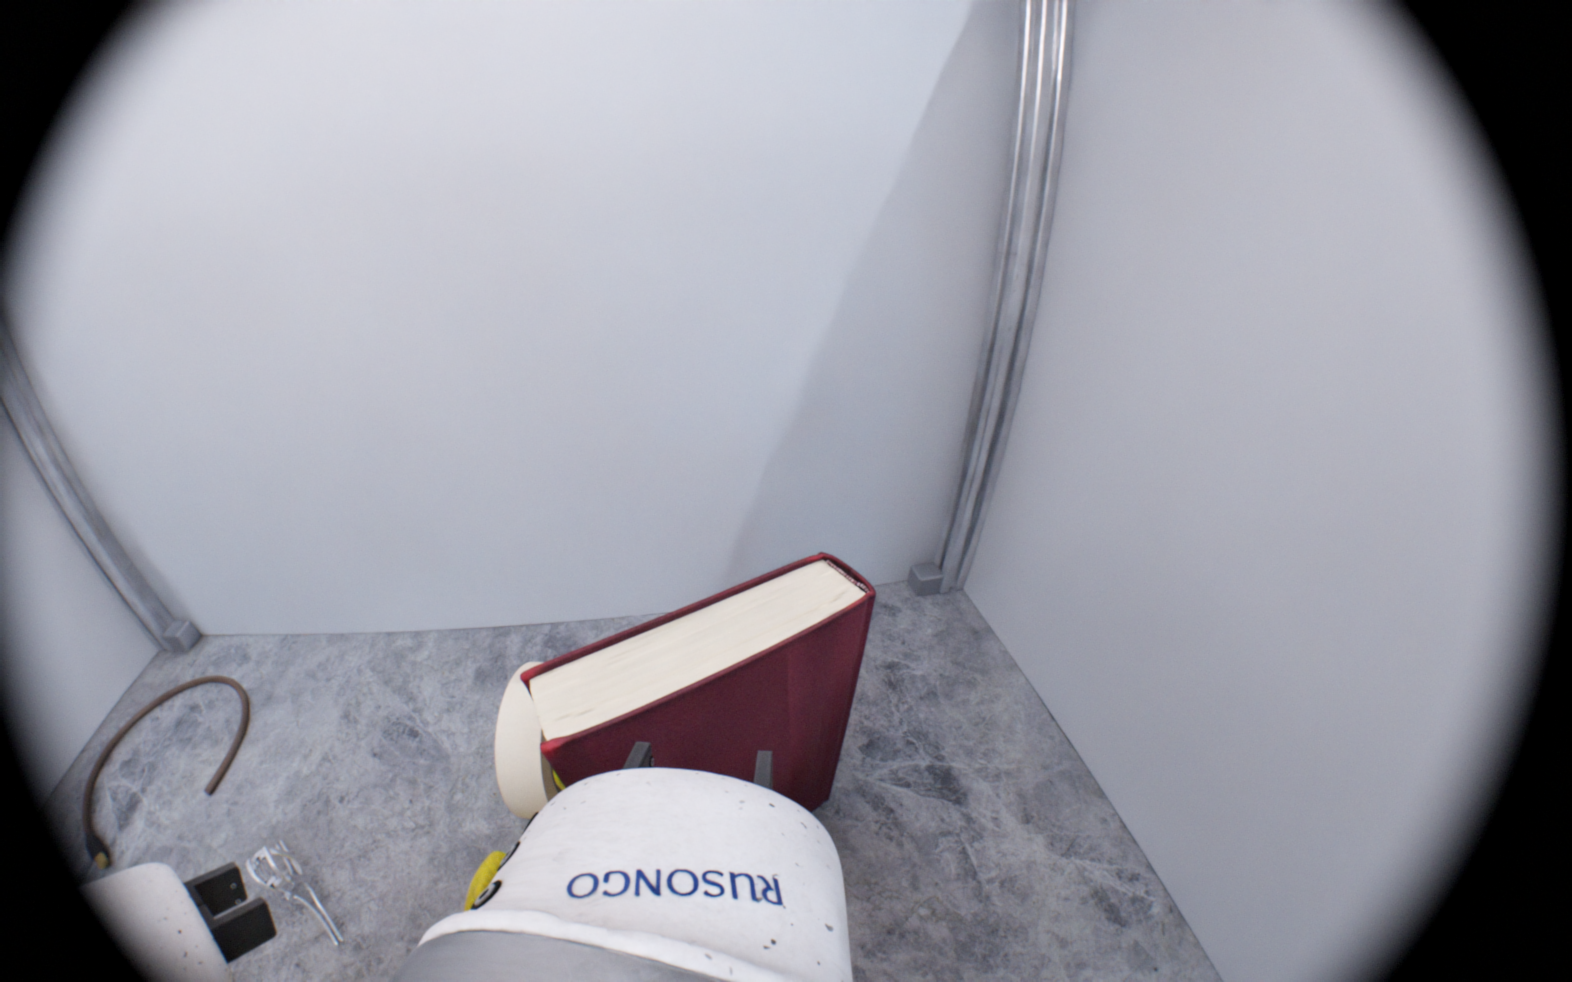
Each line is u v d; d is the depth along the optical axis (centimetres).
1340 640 14.9
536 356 33.4
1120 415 28.9
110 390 24.3
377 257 27.1
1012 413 40.5
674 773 9.6
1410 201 9.9
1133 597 28.6
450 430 34.7
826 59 26.4
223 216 22.1
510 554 41.6
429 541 39.3
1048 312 34.5
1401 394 12.0
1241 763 19.4
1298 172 14.3
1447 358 9.9
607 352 34.4
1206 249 20.4
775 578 21.9
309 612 40.4
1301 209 14.7
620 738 15.4
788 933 6.1
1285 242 16.0
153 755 25.4
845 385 39.5
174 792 23.5
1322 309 14.9
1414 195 9.7
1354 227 12.5
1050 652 37.4
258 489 32.8
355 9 18.4
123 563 31.0
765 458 41.6
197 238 22.1
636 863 6.9
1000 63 27.7
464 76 22.7
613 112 26.1
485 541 40.4
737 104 27.2
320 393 30.6
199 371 26.6
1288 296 16.5
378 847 25.3
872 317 36.8
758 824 8.4
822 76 27.0
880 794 32.2
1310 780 15.2
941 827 29.6
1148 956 19.4
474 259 28.9
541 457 37.5
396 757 31.9
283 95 19.7
